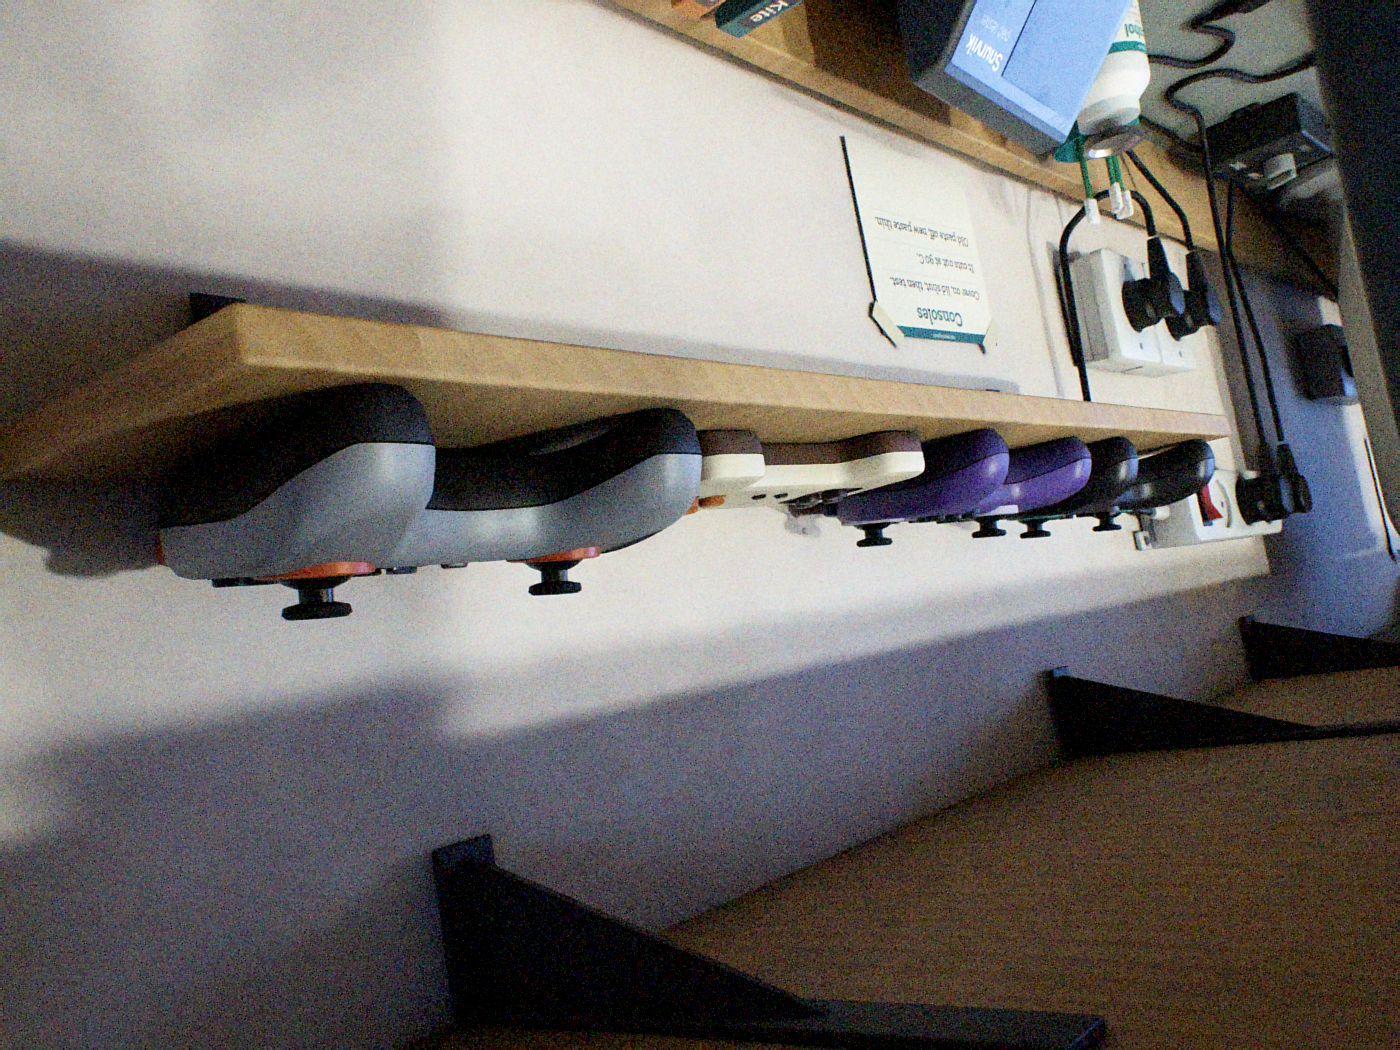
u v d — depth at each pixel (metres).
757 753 0.573
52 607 0.352
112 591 0.365
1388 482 1.153
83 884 0.345
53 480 0.349
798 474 0.502
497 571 0.475
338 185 0.455
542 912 0.405
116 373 0.303
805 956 0.418
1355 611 1.427
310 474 0.296
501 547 0.381
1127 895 0.428
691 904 0.520
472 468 0.377
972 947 0.394
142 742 0.363
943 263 0.816
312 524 0.299
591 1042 0.367
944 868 0.520
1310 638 1.098
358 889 0.406
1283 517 1.097
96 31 0.398
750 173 0.665
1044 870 0.486
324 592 0.337
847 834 0.614
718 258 0.627
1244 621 1.120
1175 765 0.697
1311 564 1.339
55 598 0.353
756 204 0.664
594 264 0.553
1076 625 0.870
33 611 0.348
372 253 0.460
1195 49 0.927
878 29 0.738
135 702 0.364
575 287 0.541
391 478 0.300
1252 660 1.117
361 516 0.301
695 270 0.610
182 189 0.408
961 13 0.613
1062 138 0.749
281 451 0.301
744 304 0.637
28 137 0.375
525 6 0.553
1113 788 0.652
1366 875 0.410
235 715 0.385
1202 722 0.763
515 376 0.330
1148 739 0.784
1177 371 1.047
